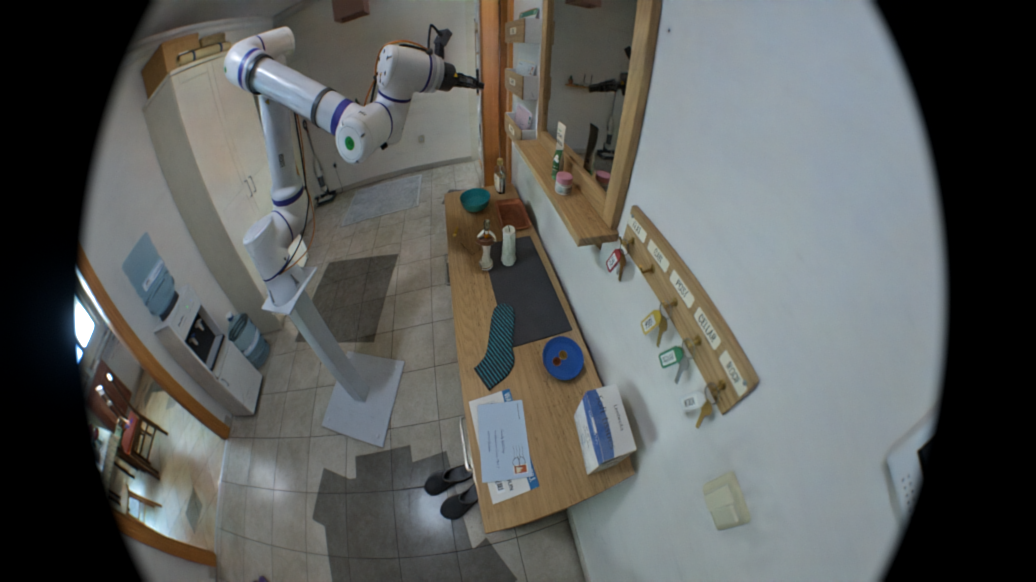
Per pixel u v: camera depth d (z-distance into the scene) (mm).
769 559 145
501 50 1595
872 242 63
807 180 127
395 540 1004
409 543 1007
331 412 1383
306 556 817
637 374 506
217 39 574
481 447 539
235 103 956
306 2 1464
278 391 1411
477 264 905
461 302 799
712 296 293
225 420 1091
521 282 850
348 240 2521
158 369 498
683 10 203
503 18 1430
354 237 2550
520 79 749
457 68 2782
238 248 1201
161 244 576
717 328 275
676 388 385
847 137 67
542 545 1043
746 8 119
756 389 221
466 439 1387
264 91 355
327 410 1386
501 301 800
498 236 1004
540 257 933
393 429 1386
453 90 2961
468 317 765
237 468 968
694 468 333
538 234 1066
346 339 1753
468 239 991
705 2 165
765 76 137
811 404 137
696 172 284
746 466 225
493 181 2361
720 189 250
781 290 181
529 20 605
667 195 353
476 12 4326
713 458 292
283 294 778
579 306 770
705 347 299
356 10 1303
